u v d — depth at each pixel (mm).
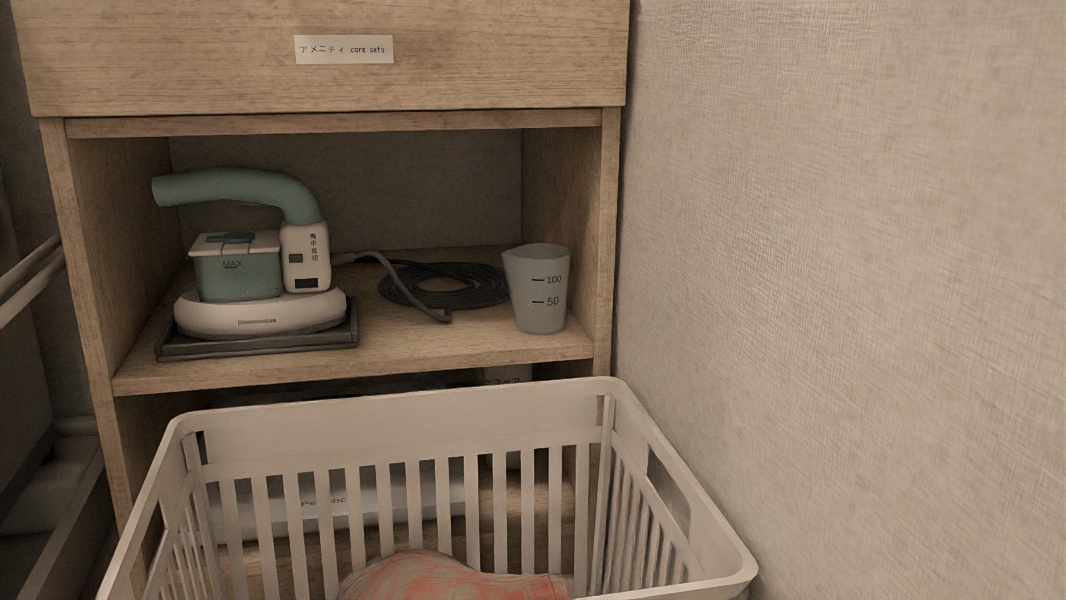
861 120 371
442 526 720
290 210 714
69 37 560
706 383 562
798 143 425
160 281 851
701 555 541
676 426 623
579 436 722
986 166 299
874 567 383
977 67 300
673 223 603
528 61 631
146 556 733
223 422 651
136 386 671
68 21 557
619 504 784
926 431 341
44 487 884
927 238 333
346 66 604
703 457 576
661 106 611
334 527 775
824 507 423
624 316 732
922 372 341
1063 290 269
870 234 370
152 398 790
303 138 959
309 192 719
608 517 825
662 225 625
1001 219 293
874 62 359
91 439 972
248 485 818
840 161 389
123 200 735
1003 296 295
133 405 725
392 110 623
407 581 647
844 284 393
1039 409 282
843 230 390
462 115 654
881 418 371
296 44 592
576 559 760
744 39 476
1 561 855
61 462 923
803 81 416
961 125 310
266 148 954
